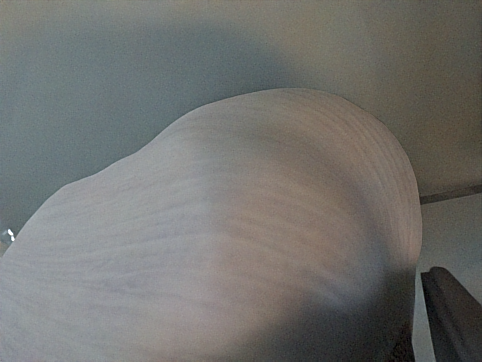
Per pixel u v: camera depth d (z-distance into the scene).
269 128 0.128
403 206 0.131
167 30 0.161
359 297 0.115
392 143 0.134
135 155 0.135
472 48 0.160
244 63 0.163
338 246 0.114
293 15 0.158
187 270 0.113
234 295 0.111
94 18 0.160
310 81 0.164
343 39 0.160
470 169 0.171
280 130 0.128
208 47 0.162
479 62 0.161
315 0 0.157
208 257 0.113
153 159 0.129
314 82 0.164
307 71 0.163
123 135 0.170
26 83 0.166
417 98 0.164
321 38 0.160
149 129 0.170
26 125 0.170
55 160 0.173
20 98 0.168
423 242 0.178
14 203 0.178
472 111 0.165
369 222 0.121
